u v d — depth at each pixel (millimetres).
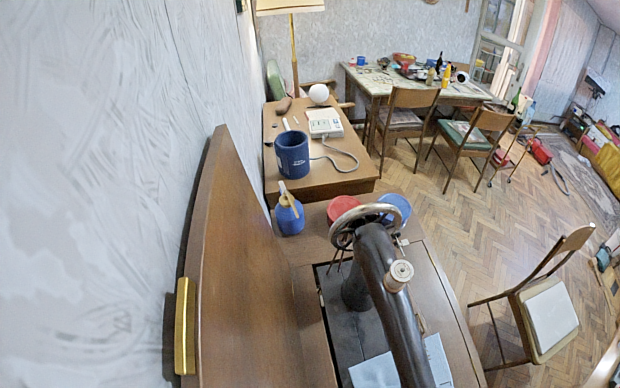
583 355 657
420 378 214
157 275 120
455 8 1467
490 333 1002
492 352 923
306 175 757
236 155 286
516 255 1317
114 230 88
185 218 178
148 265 113
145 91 122
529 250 1326
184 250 165
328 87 1915
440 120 1666
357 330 461
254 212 328
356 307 485
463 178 1863
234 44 476
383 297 292
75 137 62
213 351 116
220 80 337
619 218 1340
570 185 1791
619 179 1470
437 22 1605
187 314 108
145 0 97
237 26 521
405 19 1589
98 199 78
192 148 210
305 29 1594
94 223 73
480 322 1061
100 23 61
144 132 124
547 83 2136
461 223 1546
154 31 121
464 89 1476
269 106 1116
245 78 634
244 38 668
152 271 115
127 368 66
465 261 1342
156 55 131
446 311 467
